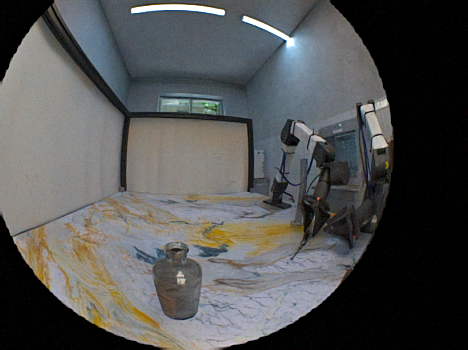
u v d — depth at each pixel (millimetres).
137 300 91
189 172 1068
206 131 1118
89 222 328
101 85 521
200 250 287
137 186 1000
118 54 1686
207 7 948
